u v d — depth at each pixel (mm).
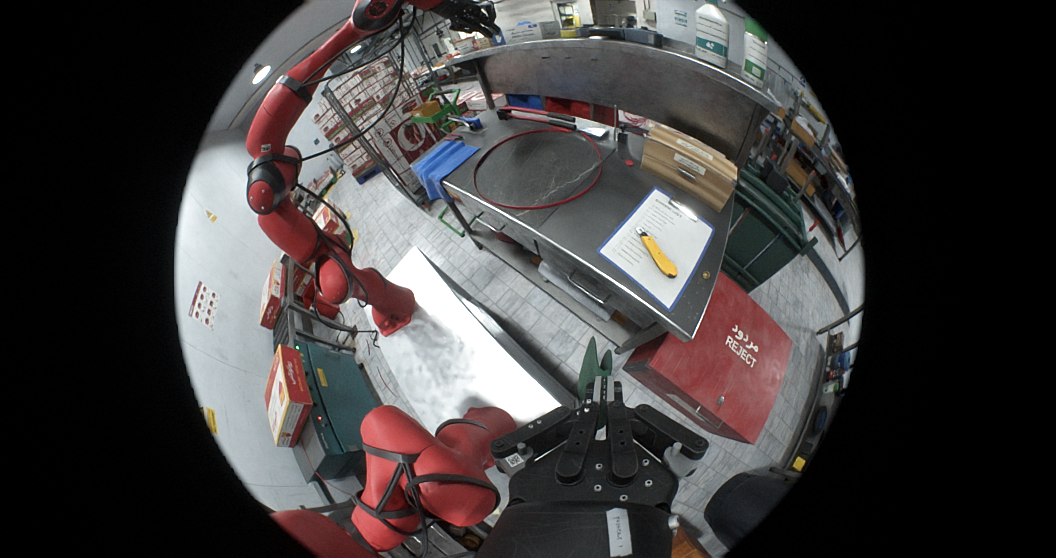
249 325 868
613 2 2379
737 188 642
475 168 742
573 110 1152
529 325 1359
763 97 115
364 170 2905
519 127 840
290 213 290
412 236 1997
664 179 539
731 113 288
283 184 212
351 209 2804
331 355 1183
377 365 1479
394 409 276
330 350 1212
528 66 660
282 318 1025
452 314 708
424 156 944
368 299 534
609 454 79
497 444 99
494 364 606
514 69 712
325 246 437
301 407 550
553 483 69
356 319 1748
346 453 640
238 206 1127
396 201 2398
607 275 468
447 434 333
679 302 397
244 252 1136
